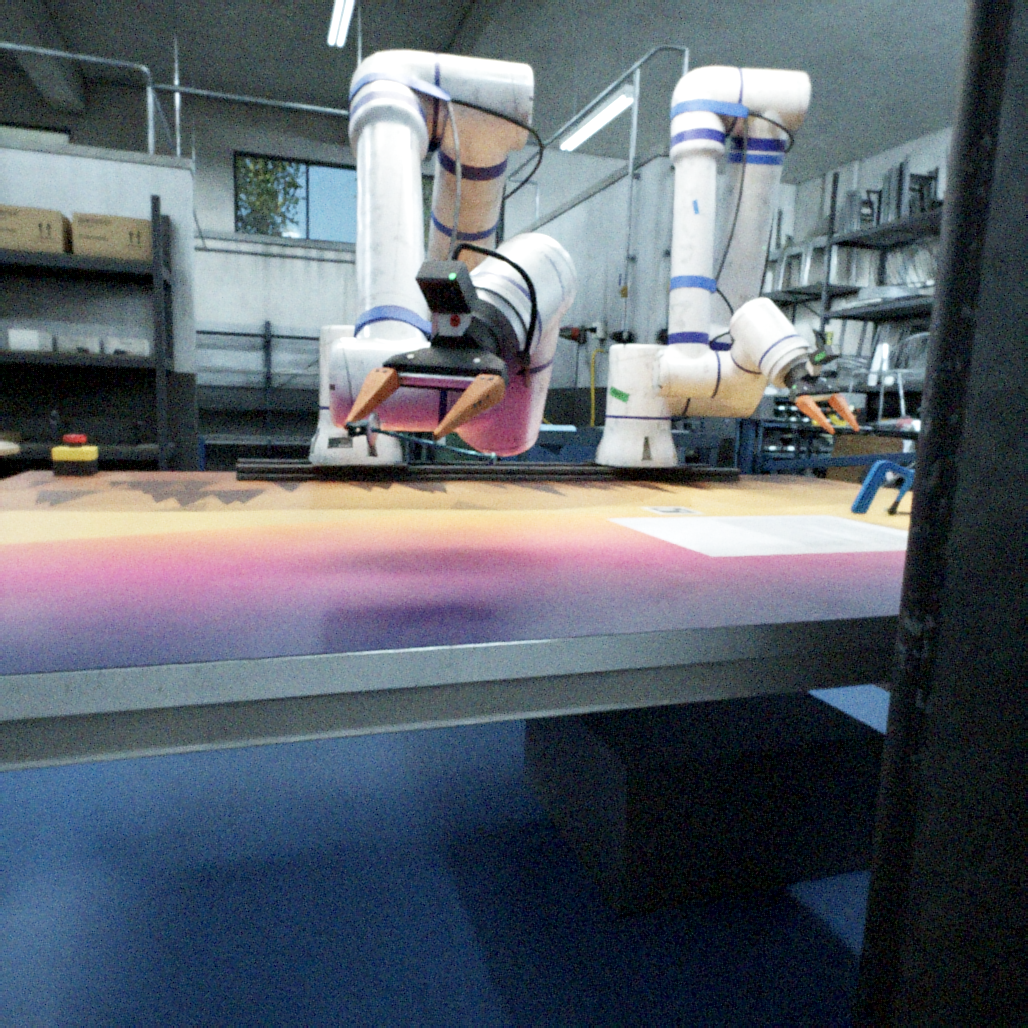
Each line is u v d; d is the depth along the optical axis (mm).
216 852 1107
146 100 8190
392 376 685
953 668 509
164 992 845
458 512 1200
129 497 1242
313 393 9162
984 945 560
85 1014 811
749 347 1533
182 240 4045
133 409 4090
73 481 1434
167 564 765
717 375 1603
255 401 8747
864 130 8664
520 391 837
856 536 1094
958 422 466
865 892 1065
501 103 1136
